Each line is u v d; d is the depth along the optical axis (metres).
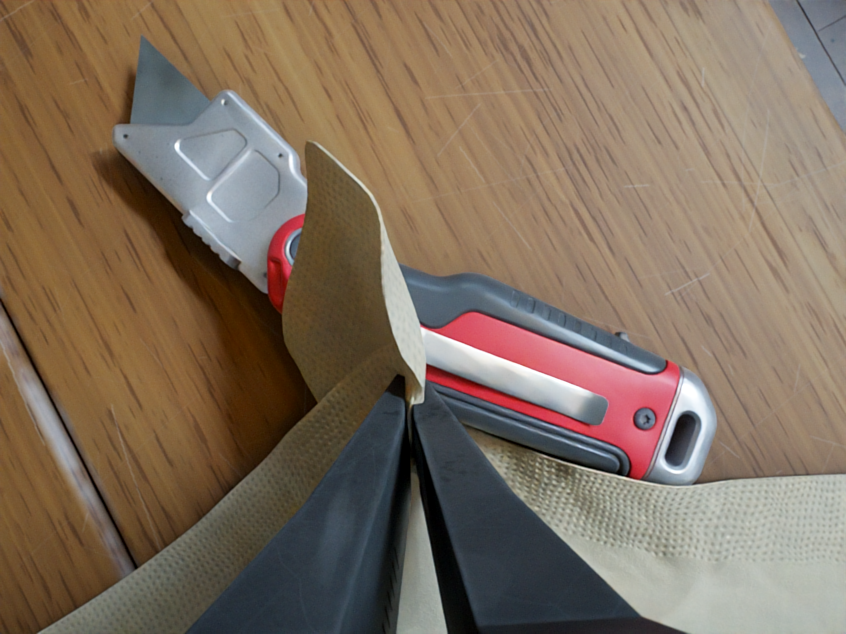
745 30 0.157
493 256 0.157
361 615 0.072
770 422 0.154
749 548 0.148
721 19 0.157
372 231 0.109
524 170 0.158
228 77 0.161
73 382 0.160
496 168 0.158
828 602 0.151
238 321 0.159
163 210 0.160
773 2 1.033
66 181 0.161
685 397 0.137
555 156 0.157
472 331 0.136
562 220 0.157
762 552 0.149
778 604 0.151
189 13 0.161
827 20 1.029
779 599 0.151
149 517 0.158
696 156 0.156
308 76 0.160
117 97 0.161
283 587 0.068
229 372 0.159
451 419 0.098
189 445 0.159
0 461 0.160
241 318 0.159
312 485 0.141
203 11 0.161
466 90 0.159
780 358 0.154
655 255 0.156
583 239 0.157
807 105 0.156
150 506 0.158
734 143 0.156
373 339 0.126
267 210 0.146
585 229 0.157
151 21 0.162
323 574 0.069
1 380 0.161
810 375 0.154
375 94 0.159
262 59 0.160
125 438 0.159
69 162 0.161
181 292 0.160
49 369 0.160
